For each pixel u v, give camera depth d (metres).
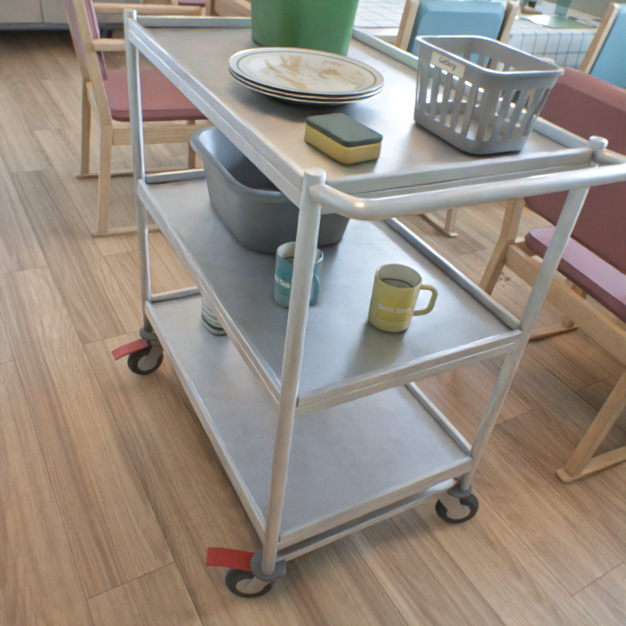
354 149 0.790
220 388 1.409
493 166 0.820
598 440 1.524
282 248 1.104
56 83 3.569
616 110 1.289
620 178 0.828
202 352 1.502
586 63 2.522
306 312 0.802
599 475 1.628
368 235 1.366
